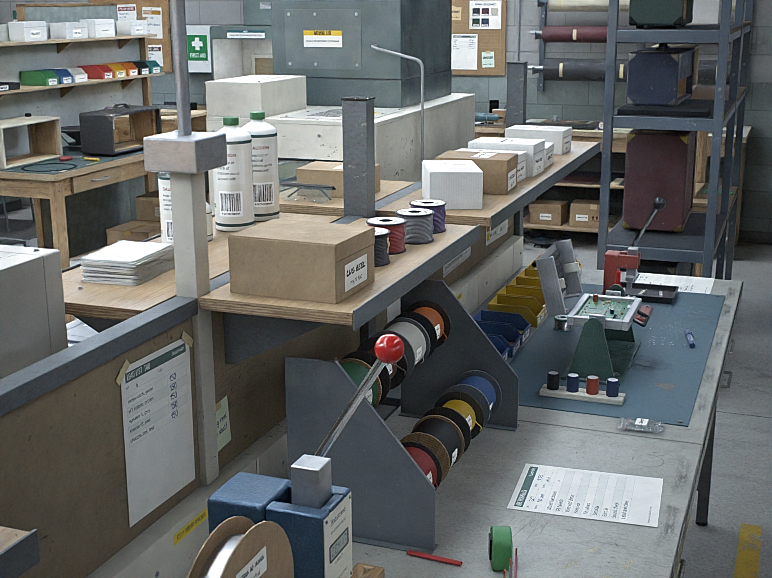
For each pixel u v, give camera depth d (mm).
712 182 4836
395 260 2064
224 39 8999
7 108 6662
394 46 3320
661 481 2180
